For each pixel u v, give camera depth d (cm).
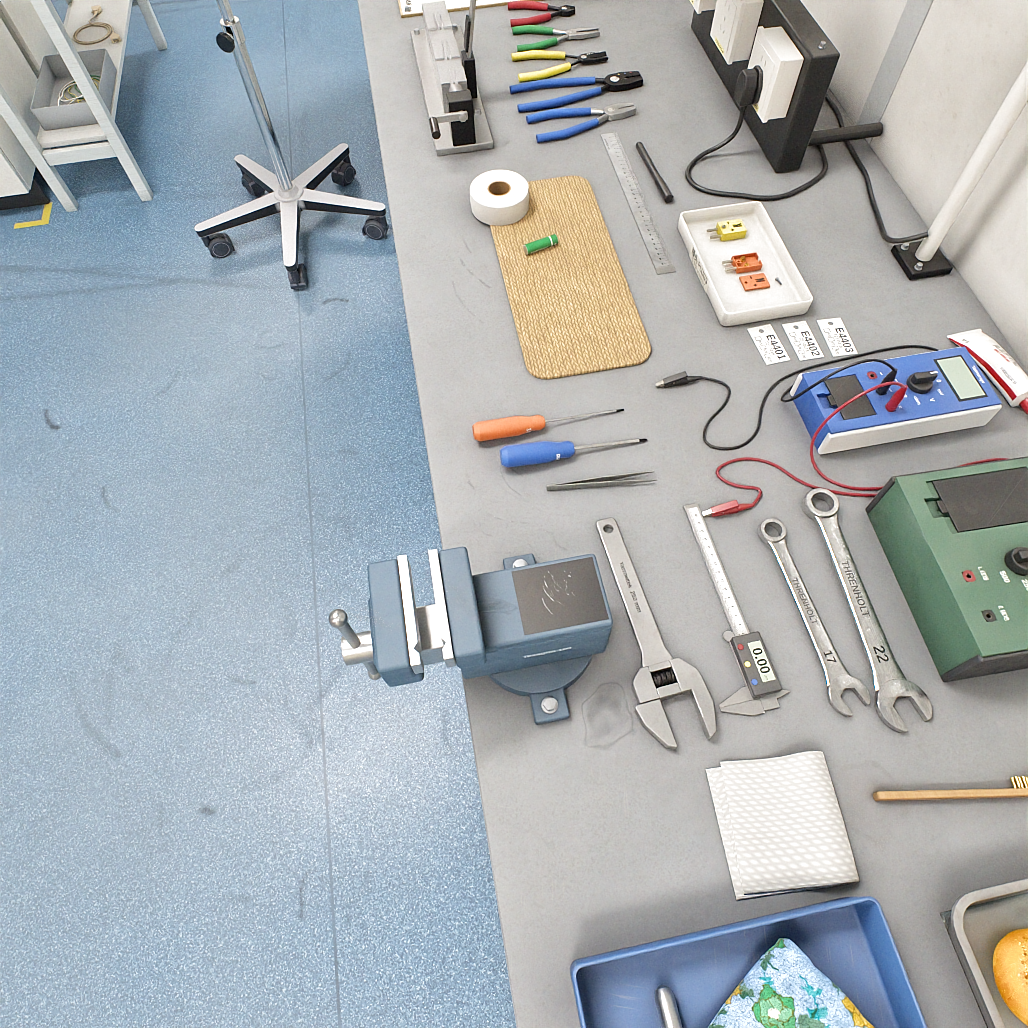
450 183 107.0
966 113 90.4
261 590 167.3
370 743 149.8
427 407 86.6
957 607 65.3
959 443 82.7
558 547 77.0
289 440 188.1
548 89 118.3
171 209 234.2
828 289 95.0
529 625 62.3
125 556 172.3
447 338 91.9
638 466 81.9
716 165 107.9
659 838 62.9
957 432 83.4
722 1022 54.9
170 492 180.9
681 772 65.6
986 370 86.3
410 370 199.0
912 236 93.5
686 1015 56.4
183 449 187.3
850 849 61.3
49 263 222.8
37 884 137.9
